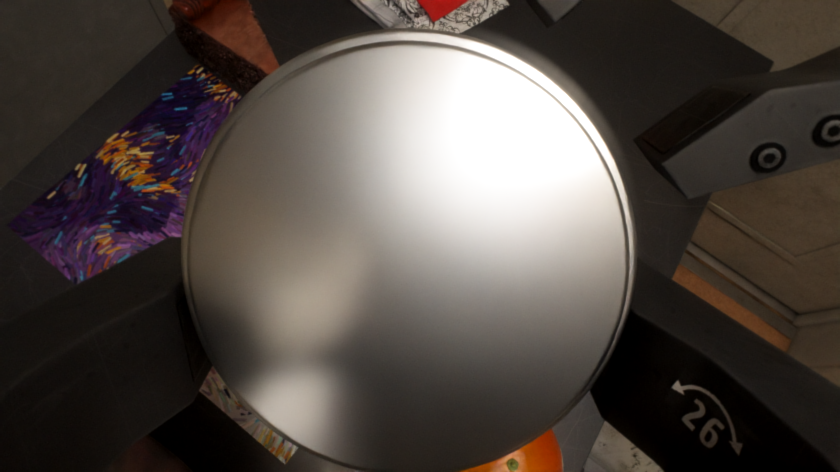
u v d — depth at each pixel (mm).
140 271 87
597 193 75
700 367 75
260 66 394
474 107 73
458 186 75
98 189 410
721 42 541
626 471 645
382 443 82
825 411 65
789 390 68
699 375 75
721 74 528
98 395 76
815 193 950
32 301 378
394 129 74
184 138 432
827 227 996
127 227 403
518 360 79
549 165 74
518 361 79
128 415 82
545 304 78
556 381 80
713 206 1132
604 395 94
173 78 449
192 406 369
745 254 1201
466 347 79
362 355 80
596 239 76
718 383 72
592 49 517
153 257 91
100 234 399
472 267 77
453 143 74
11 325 72
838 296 1127
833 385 69
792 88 81
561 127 74
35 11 539
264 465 363
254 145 75
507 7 520
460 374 80
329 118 74
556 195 75
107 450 79
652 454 86
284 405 81
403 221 76
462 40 75
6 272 382
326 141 74
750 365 72
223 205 76
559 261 77
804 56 769
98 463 78
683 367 78
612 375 91
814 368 1132
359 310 78
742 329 80
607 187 75
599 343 79
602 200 75
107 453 79
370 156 75
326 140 74
